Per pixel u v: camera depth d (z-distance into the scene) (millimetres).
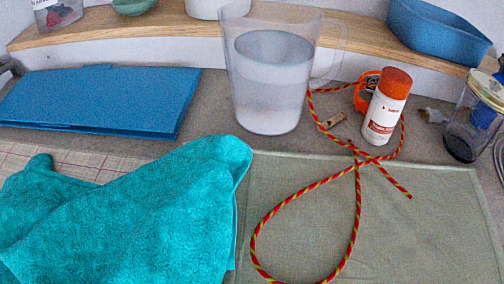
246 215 276
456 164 352
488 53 528
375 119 341
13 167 289
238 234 261
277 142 357
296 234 265
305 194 298
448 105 461
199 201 244
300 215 280
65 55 452
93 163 310
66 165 304
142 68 445
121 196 247
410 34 405
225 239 226
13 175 247
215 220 235
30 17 480
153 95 381
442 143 382
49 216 204
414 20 383
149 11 463
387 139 360
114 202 240
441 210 288
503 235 264
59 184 269
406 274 234
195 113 386
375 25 484
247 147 322
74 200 227
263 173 314
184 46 446
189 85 401
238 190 296
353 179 315
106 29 410
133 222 227
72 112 349
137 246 189
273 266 241
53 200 240
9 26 412
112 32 414
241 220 272
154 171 281
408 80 301
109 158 318
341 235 265
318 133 374
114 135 344
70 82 403
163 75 418
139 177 270
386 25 496
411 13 382
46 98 372
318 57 447
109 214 231
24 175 246
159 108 362
